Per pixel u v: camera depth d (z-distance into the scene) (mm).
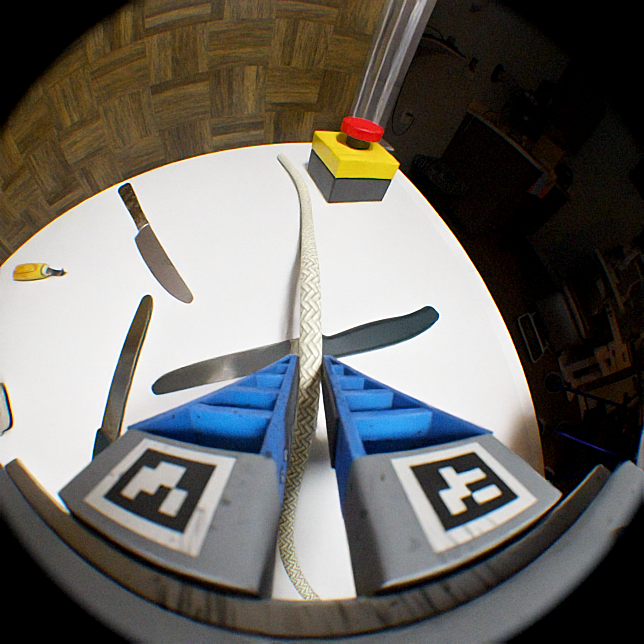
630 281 487
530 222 1603
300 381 98
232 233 175
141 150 166
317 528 103
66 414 90
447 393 153
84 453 84
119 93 81
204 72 115
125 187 170
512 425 151
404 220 220
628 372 579
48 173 89
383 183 198
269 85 161
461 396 154
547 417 1034
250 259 167
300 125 230
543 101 352
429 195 1293
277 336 148
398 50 114
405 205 233
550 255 1690
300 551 94
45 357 97
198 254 162
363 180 188
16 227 90
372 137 154
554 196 904
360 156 166
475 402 154
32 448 59
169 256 157
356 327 151
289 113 208
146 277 146
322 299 164
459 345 171
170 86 112
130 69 62
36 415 75
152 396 117
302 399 98
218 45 88
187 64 96
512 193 958
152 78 90
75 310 121
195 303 146
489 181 1039
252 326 148
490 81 566
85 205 164
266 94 172
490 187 1055
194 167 207
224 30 71
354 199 211
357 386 75
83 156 115
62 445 78
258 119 203
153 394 118
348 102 208
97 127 98
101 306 129
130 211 160
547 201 987
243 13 56
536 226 1645
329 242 187
